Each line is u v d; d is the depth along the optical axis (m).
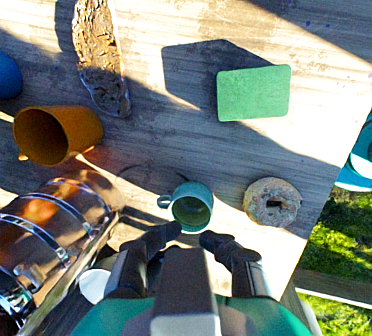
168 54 0.294
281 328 0.064
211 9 0.269
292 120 0.303
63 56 0.313
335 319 1.538
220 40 0.280
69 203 0.273
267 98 0.268
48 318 0.213
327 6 0.253
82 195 0.297
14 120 0.263
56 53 0.313
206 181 0.354
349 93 0.282
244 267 0.121
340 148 0.308
